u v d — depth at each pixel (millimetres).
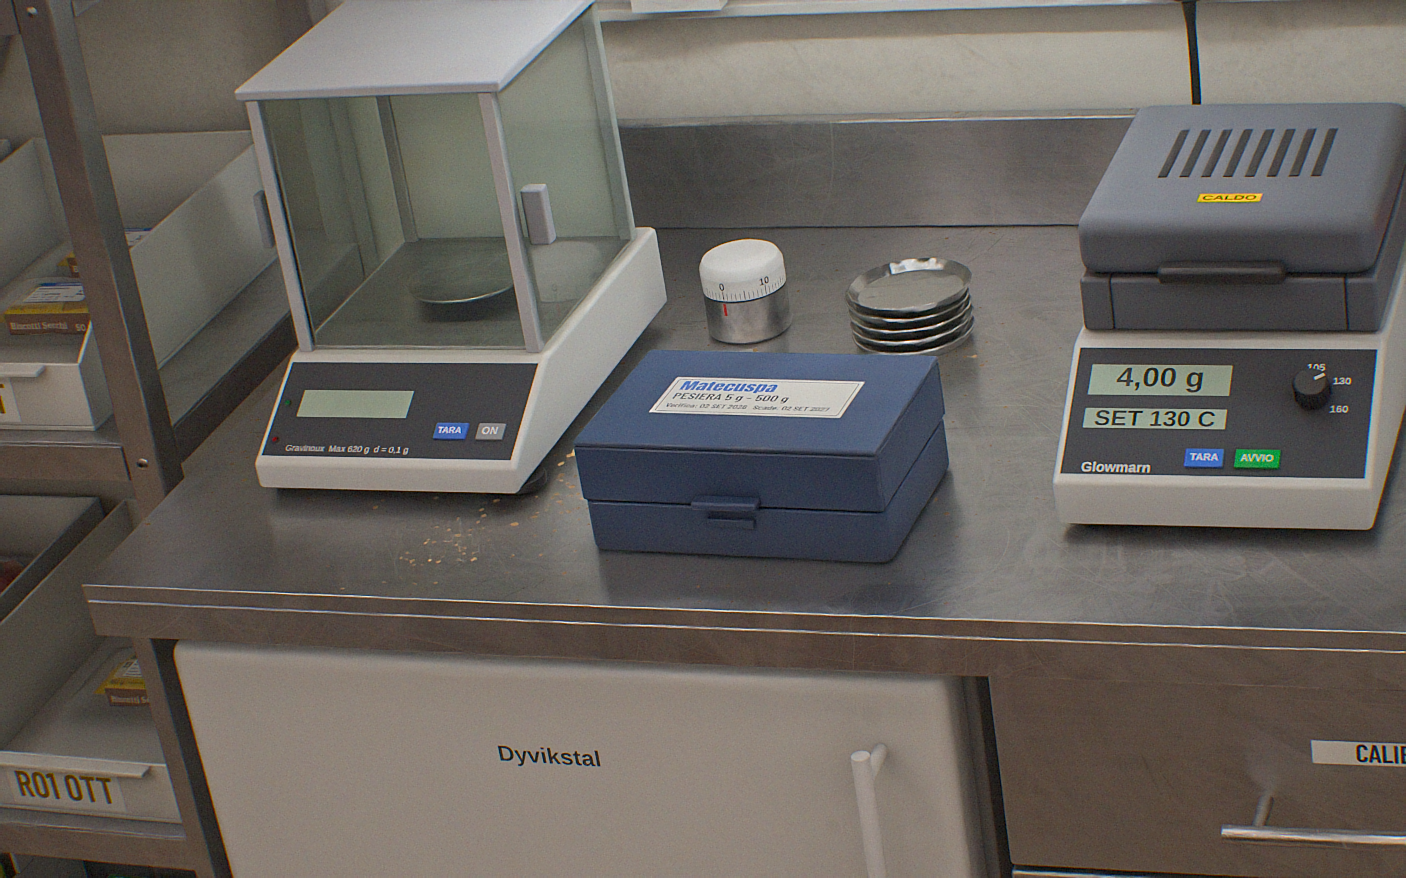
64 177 2112
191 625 1991
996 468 1960
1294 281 1845
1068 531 1869
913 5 2246
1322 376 1815
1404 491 1848
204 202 2378
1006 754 1846
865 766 1829
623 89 2392
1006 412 2031
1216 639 1742
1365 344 1838
